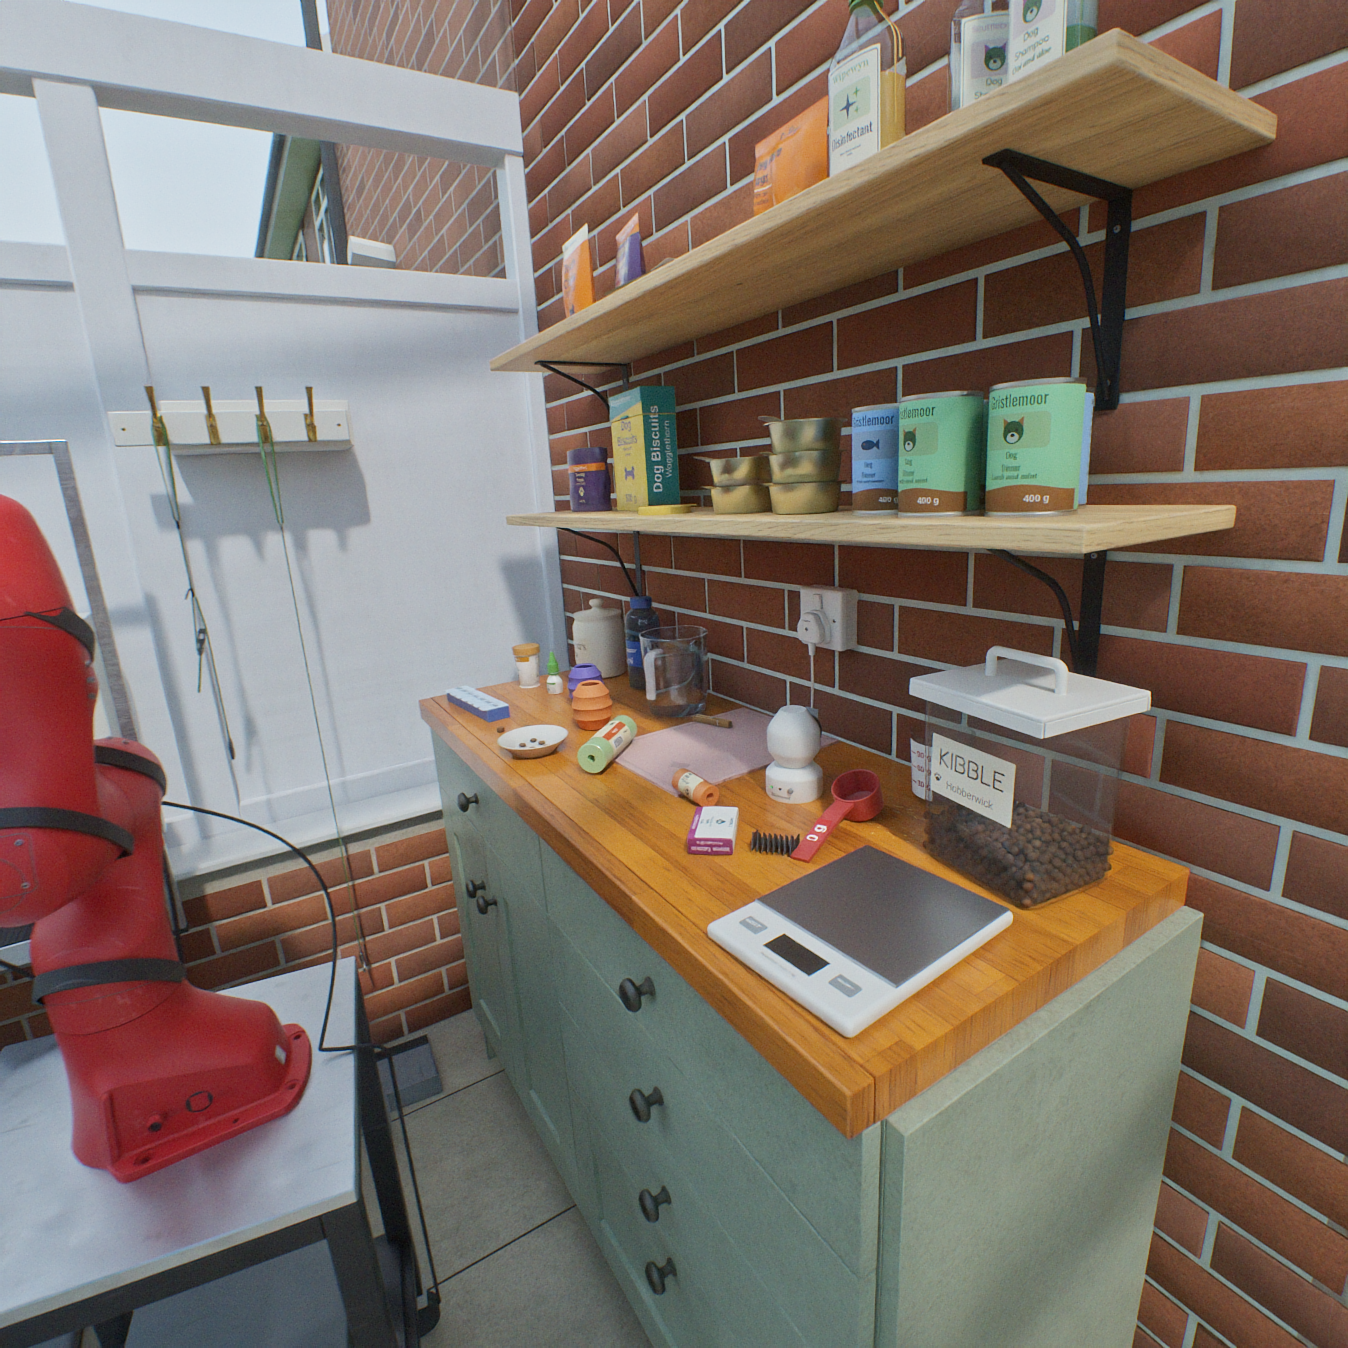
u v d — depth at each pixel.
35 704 0.597
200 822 1.567
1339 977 0.610
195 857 1.493
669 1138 0.786
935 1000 0.550
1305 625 0.590
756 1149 0.622
